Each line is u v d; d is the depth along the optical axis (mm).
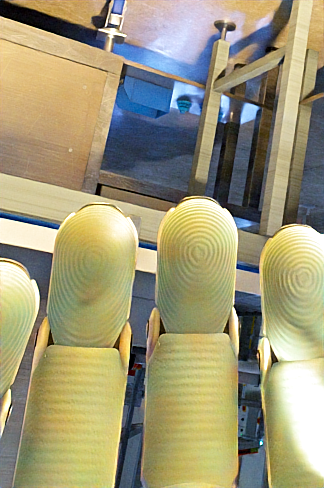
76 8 2771
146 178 4930
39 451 137
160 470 145
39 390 141
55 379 140
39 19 2903
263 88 2800
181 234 149
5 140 2317
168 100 2707
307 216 4957
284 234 151
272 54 2339
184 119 3747
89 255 139
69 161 2392
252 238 2079
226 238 150
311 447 143
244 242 2066
